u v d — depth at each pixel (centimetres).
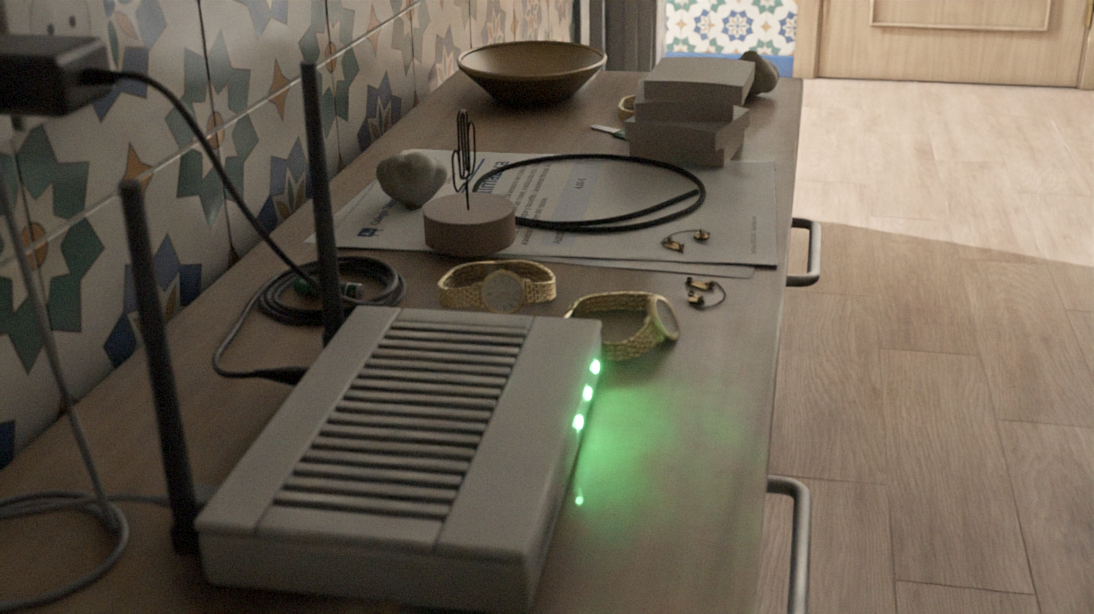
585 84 117.9
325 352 59.1
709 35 436.3
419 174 84.4
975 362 236.1
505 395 54.9
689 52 440.1
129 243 42.6
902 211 311.9
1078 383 227.7
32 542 51.0
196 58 74.5
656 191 89.1
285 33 86.8
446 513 46.6
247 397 62.1
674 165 93.2
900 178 335.3
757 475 54.8
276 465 49.8
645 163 94.8
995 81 422.5
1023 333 247.2
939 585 174.2
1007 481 198.1
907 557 180.2
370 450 51.1
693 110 93.4
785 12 427.5
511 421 52.8
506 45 119.3
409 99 114.9
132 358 66.3
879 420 216.6
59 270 62.2
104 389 63.2
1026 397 223.2
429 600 45.9
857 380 230.2
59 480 55.3
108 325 67.1
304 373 60.4
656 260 77.3
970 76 423.5
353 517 46.4
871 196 322.5
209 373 64.6
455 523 45.9
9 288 58.3
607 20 284.5
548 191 89.5
